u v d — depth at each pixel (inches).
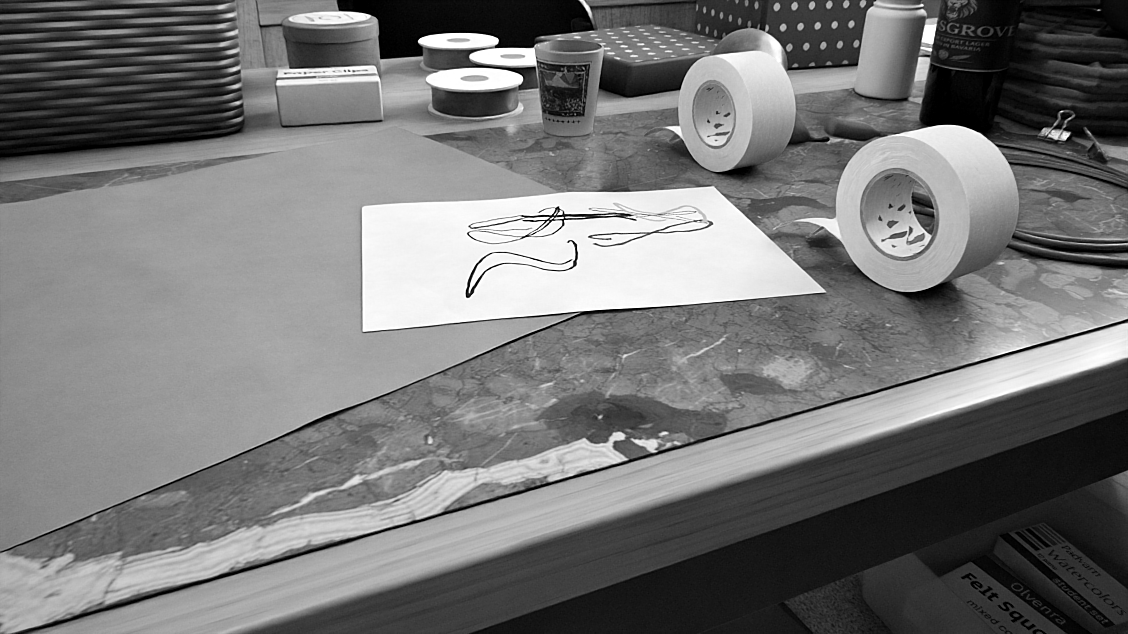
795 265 16.80
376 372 13.11
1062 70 24.57
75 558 9.61
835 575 16.61
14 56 21.23
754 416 12.24
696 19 36.40
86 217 18.44
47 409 12.13
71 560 9.58
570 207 19.30
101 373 12.99
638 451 11.48
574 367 13.36
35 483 10.70
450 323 14.50
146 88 22.74
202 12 22.34
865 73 28.77
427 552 9.83
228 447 11.40
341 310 14.89
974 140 14.92
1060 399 13.59
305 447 11.46
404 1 47.80
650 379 13.08
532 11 43.95
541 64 23.64
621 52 29.95
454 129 25.20
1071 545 50.48
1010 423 13.27
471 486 10.79
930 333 14.47
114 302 15.04
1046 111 25.40
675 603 14.86
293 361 13.29
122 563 9.55
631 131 25.06
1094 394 13.96
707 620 15.47
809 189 20.79
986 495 17.70
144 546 9.79
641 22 75.43
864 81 28.88
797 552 15.74
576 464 11.21
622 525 10.54
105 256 16.72
